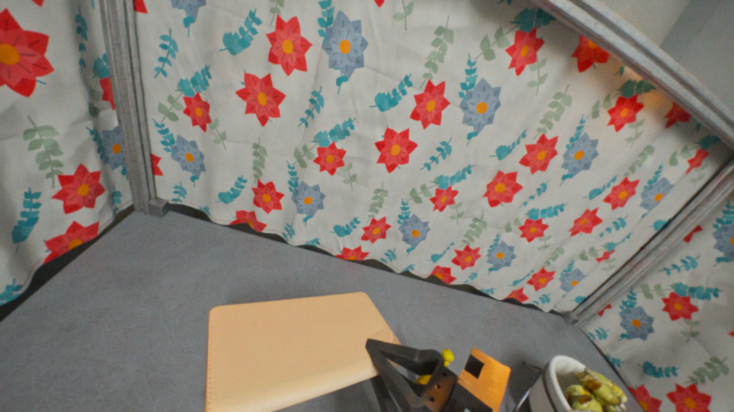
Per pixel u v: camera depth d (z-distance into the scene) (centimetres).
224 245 47.8
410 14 33.7
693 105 34.8
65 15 26.4
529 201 51.0
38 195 29.6
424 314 51.3
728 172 42.6
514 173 47.1
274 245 52.5
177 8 34.3
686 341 45.8
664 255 52.0
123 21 31.1
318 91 39.0
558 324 64.5
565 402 33.2
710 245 45.4
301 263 51.1
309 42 36.3
